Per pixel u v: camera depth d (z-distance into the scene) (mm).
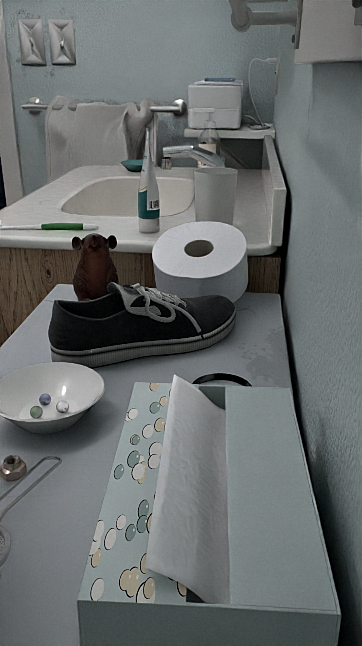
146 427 425
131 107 1653
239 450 400
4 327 1012
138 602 287
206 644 296
